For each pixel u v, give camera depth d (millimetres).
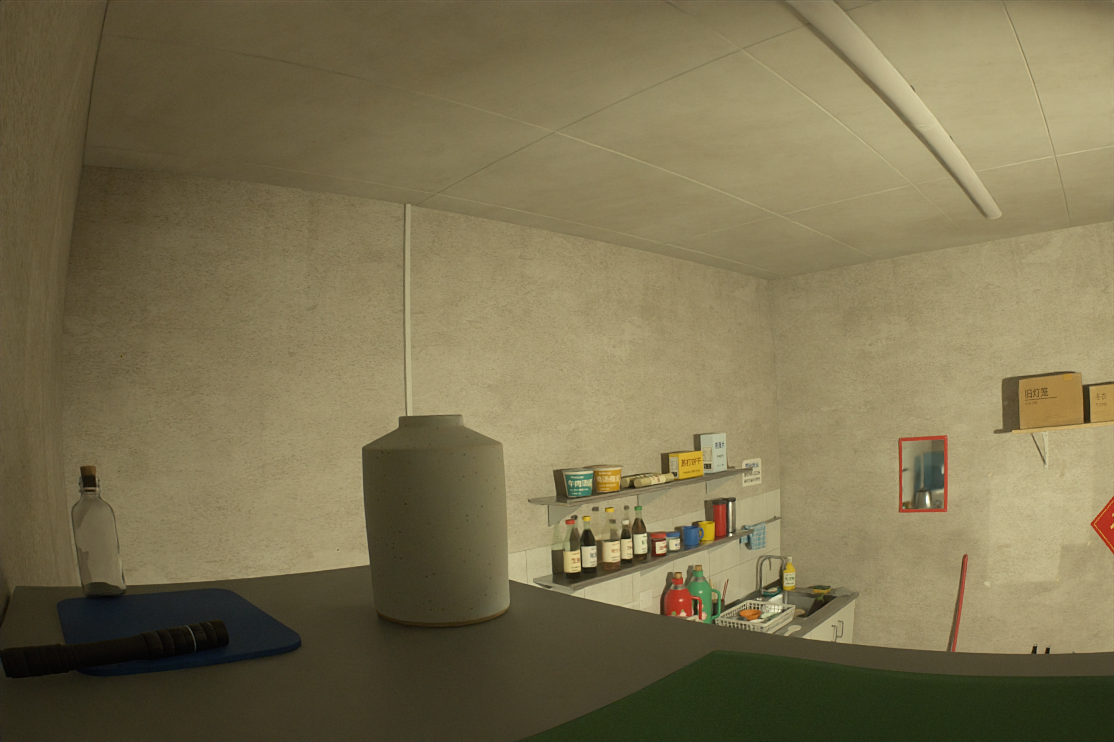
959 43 1108
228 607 391
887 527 3230
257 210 1876
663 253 3167
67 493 1379
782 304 3827
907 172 1965
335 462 1991
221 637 306
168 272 1665
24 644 243
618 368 2905
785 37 1202
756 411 3656
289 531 1853
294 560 1849
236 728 219
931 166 1887
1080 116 1308
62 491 1220
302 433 1925
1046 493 2522
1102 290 2312
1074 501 2387
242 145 1584
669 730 223
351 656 331
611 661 326
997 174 1885
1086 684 159
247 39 1082
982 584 2742
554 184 2144
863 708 210
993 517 2747
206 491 1687
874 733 189
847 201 2324
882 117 1556
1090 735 126
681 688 266
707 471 3086
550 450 2598
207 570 1649
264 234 1890
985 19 987
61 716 180
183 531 1618
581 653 341
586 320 2801
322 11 1041
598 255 2892
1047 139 1516
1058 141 1512
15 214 412
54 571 743
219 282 1778
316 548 1906
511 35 1213
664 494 3039
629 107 1576
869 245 3011
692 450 3213
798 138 1749
